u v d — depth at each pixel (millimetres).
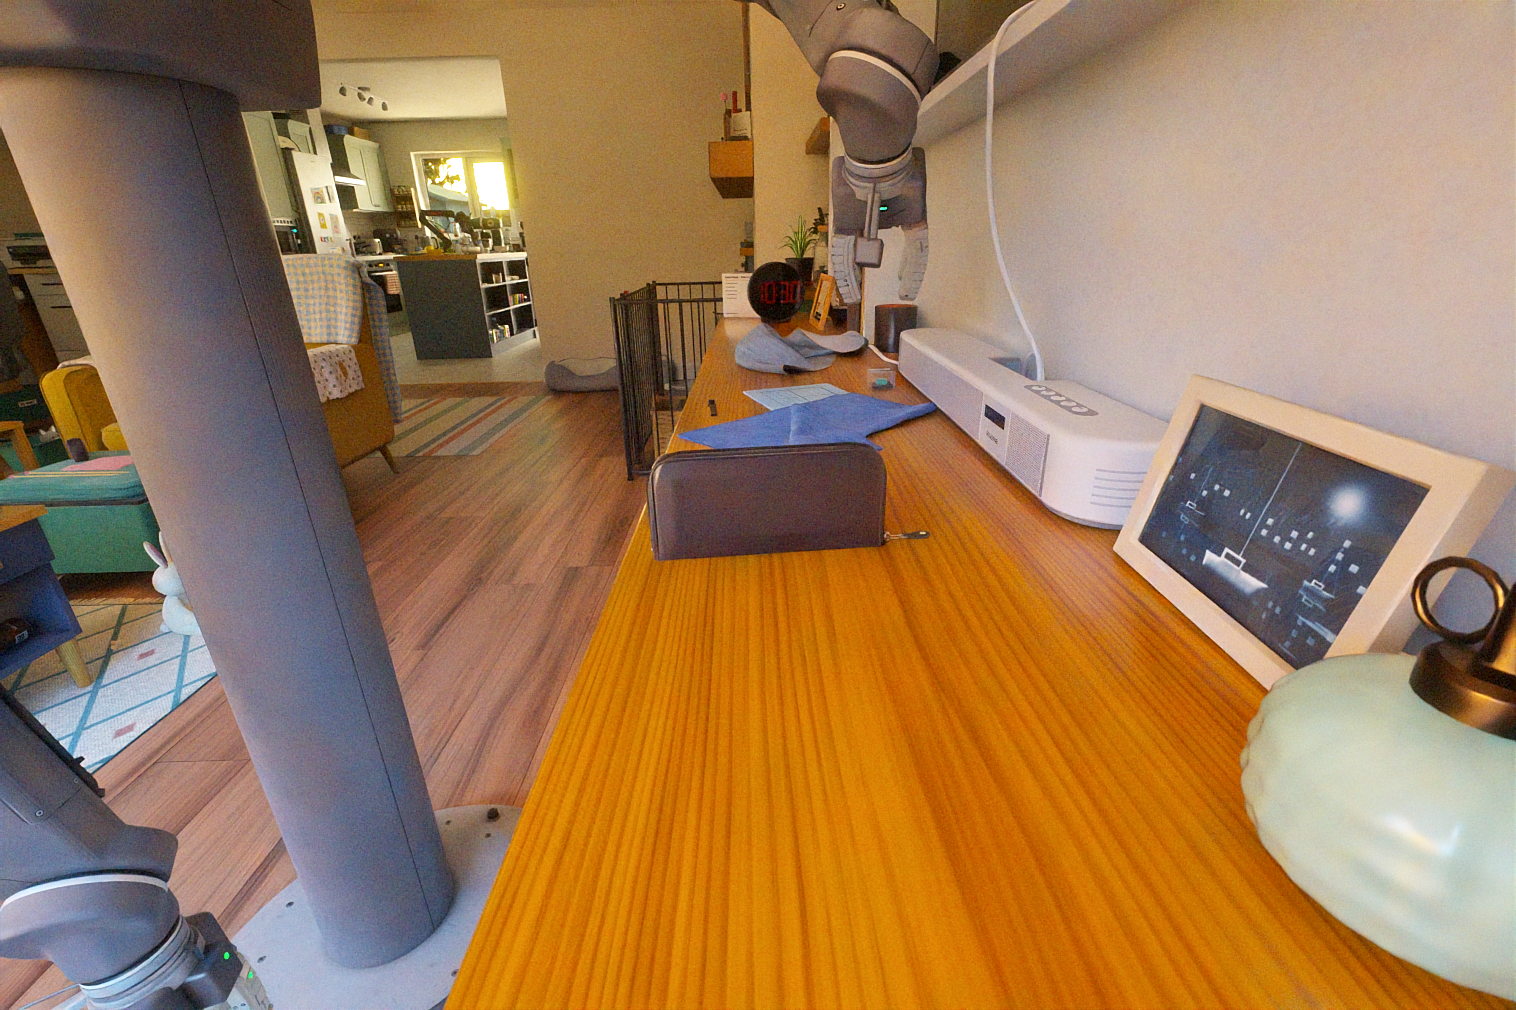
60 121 465
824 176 2421
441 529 2421
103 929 473
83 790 480
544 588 1982
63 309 4218
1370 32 344
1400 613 257
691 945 203
